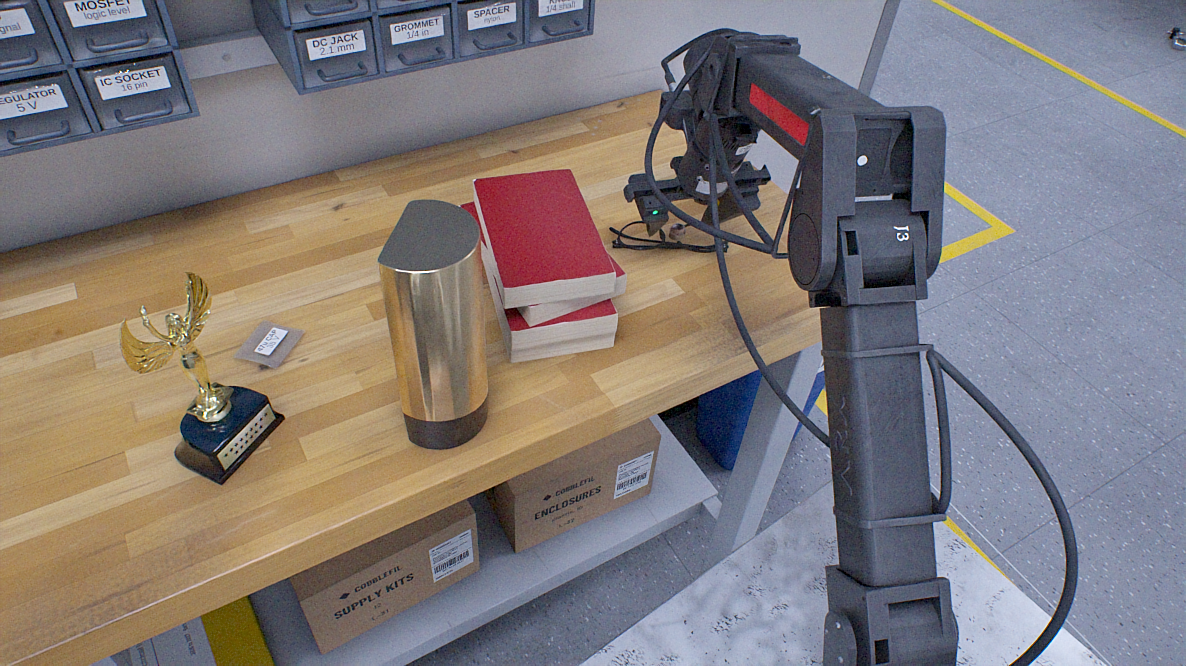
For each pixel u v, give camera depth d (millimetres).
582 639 1546
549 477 1243
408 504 720
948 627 532
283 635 1214
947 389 2067
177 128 907
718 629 656
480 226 859
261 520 685
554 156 1096
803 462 1874
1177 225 2649
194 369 662
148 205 947
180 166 937
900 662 527
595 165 1088
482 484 762
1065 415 2032
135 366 622
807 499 750
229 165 967
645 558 1675
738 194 649
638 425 1325
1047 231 2577
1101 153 2936
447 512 1188
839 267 530
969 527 1781
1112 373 2148
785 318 903
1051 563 1732
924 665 533
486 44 839
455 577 1279
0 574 636
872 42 1441
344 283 894
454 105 1075
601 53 1146
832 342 554
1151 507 1852
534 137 1126
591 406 796
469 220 637
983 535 1769
